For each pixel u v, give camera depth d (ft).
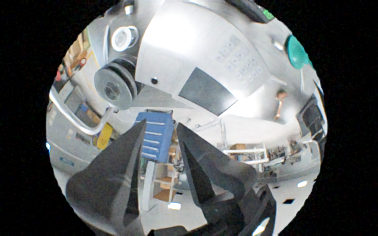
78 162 2.802
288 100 0.370
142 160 5.068
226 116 4.721
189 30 0.174
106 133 8.058
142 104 0.862
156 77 0.385
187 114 5.107
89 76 1.954
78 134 3.584
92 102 4.414
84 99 3.810
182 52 0.264
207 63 0.300
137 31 0.194
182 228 0.165
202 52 0.258
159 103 0.830
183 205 8.913
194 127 6.412
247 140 7.501
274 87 0.375
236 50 0.215
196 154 0.170
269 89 0.419
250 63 0.243
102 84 0.328
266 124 4.523
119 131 10.724
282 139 6.298
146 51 0.248
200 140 0.189
